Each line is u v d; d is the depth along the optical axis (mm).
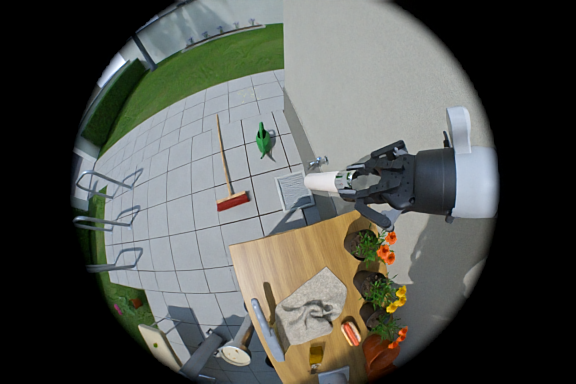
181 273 1087
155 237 1190
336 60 375
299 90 866
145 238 1180
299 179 1353
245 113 1629
